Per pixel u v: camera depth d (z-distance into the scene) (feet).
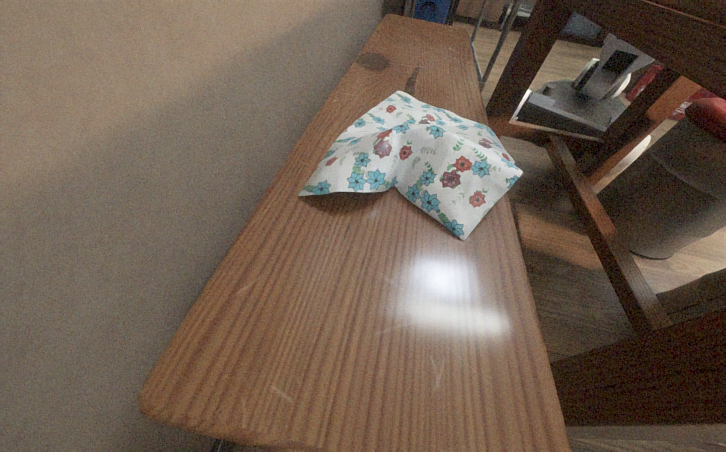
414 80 1.876
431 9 5.961
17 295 0.441
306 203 0.968
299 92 1.431
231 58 0.834
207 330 0.649
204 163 0.817
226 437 0.533
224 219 0.990
